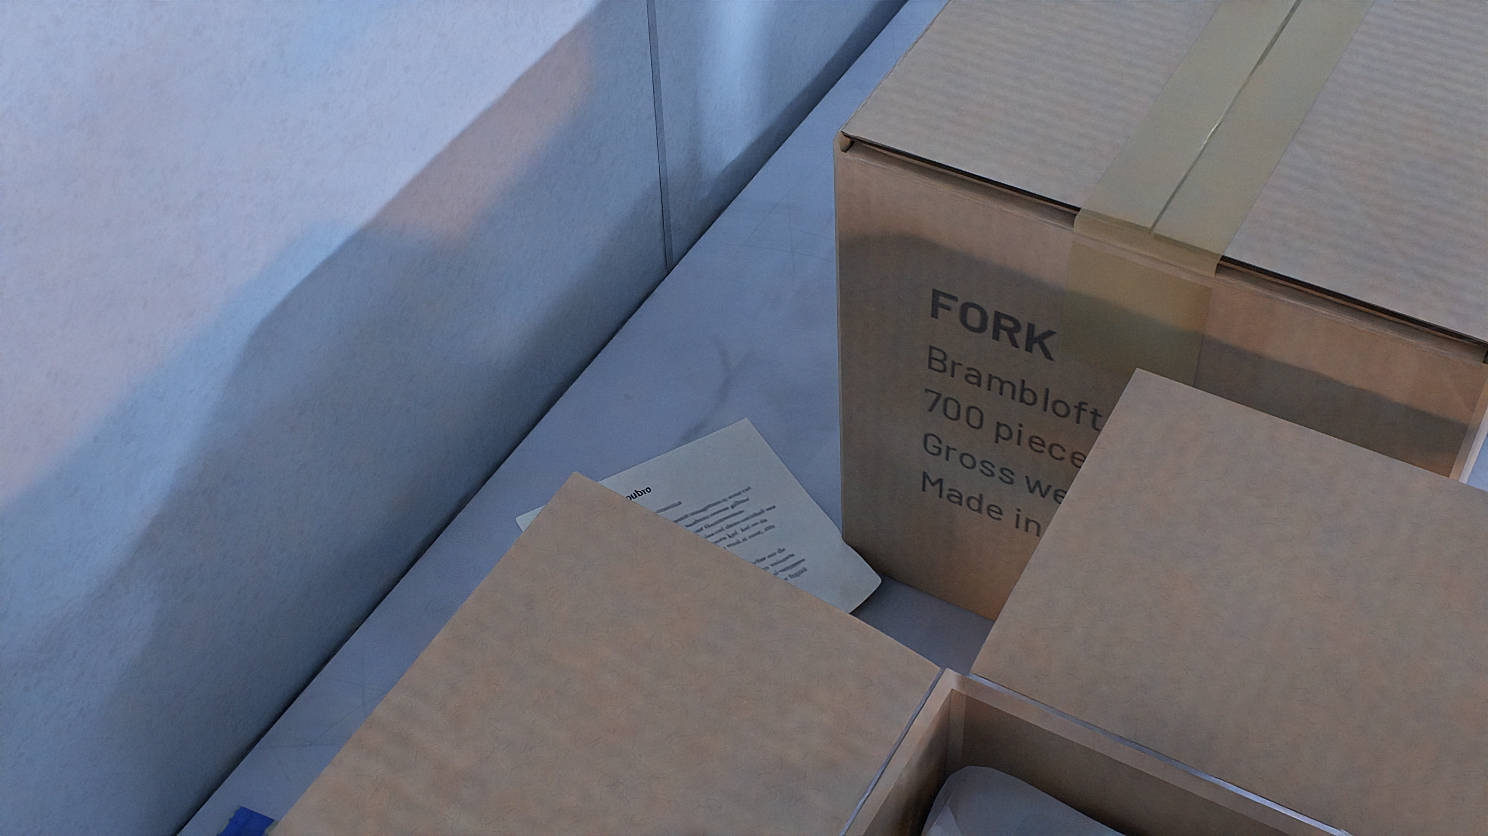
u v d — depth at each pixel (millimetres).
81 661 687
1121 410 553
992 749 516
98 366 640
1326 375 615
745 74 1005
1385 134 652
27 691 666
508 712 478
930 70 683
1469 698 487
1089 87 674
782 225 973
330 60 693
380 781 463
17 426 616
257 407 727
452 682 482
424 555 829
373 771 464
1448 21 696
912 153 651
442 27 748
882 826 487
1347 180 636
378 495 827
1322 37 690
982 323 681
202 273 671
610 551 512
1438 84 670
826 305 931
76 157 598
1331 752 481
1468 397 592
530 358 905
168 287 658
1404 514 524
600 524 518
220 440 714
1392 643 499
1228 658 500
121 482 672
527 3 796
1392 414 612
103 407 650
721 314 929
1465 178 635
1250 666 498
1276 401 634
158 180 635
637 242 962
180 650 738
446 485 876
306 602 805
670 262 1003
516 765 469
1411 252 610
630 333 921
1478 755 477
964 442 728
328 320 749
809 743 481
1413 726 484
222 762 791
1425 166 640
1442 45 686
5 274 589
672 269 953
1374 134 652
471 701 479
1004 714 504
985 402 707
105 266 627
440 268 807
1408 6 703
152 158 629
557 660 489
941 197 649
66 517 652
